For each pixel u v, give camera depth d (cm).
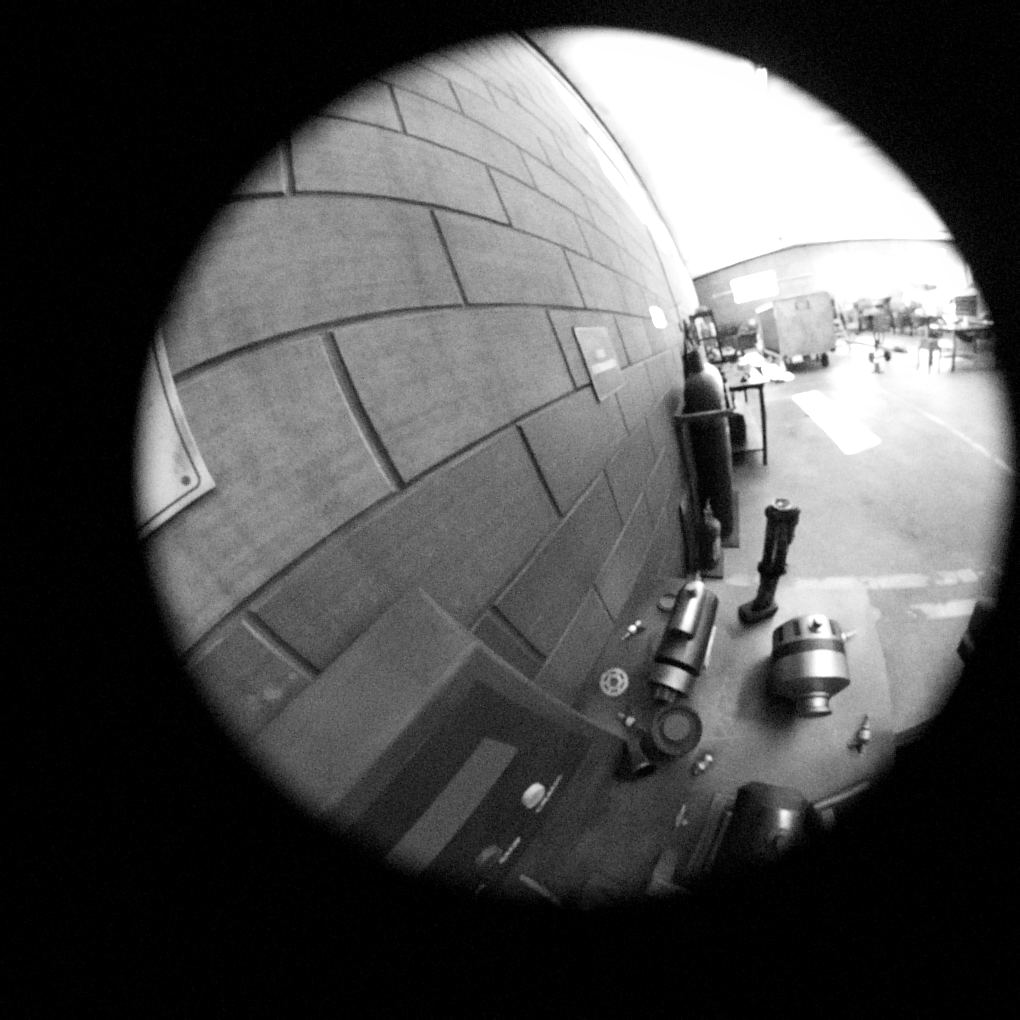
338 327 17.0
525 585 36.0
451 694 10.3
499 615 31.7
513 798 10.9
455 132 22.1
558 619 41.5
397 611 16.9
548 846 11.6
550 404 44.8
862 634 27.0
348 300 17.1
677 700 36.4
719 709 31.3
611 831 17.0
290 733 5.7
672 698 32.5
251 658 8.0
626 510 68.3
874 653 22.5
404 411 23.3
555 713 16.9
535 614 37.0
